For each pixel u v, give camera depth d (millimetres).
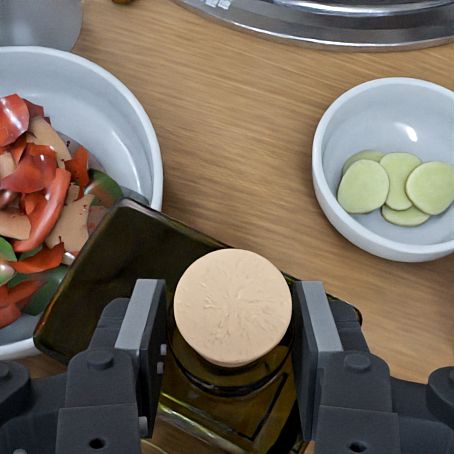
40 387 118
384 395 107
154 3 365
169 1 366
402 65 348
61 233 282
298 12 352
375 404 105
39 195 284
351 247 307
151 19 361
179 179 321
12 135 290
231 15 354
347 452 86
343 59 349
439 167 308
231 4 355
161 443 273
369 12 349
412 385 119
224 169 323
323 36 348
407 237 302
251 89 342
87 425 91
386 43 347
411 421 109
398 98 312
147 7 364
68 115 326
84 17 362
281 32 350
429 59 349
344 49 350
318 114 335
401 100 313
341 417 93
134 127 305
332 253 306
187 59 349
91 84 312
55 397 115
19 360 287
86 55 351
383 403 105
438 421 108
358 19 350
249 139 330
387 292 298
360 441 88
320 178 283
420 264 303
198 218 313
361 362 115
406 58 349
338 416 94
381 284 300
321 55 350
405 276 301
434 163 308
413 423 109
